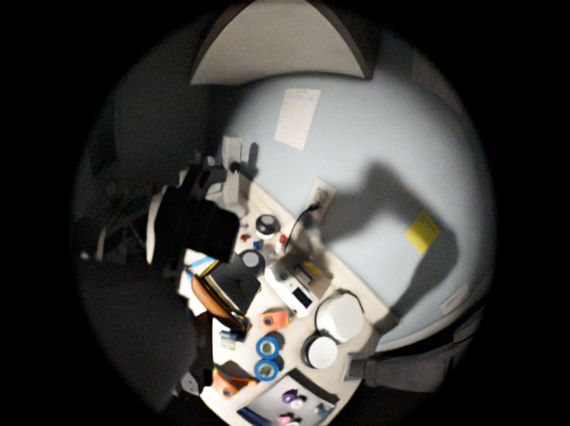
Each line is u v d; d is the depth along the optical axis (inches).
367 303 11.95
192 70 4.94
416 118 3.43
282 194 18.24
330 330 9.56
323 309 11.68
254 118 16.44
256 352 8.34
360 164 9.28
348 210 11.86
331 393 5.34
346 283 13.76
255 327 10.14
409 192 6.66
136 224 19.55
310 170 13.50
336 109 8.34
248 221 20.14
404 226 7.79
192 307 9.32
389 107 4.80
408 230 7.50
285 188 17.38
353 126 8.13
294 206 17.33
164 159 29.51
